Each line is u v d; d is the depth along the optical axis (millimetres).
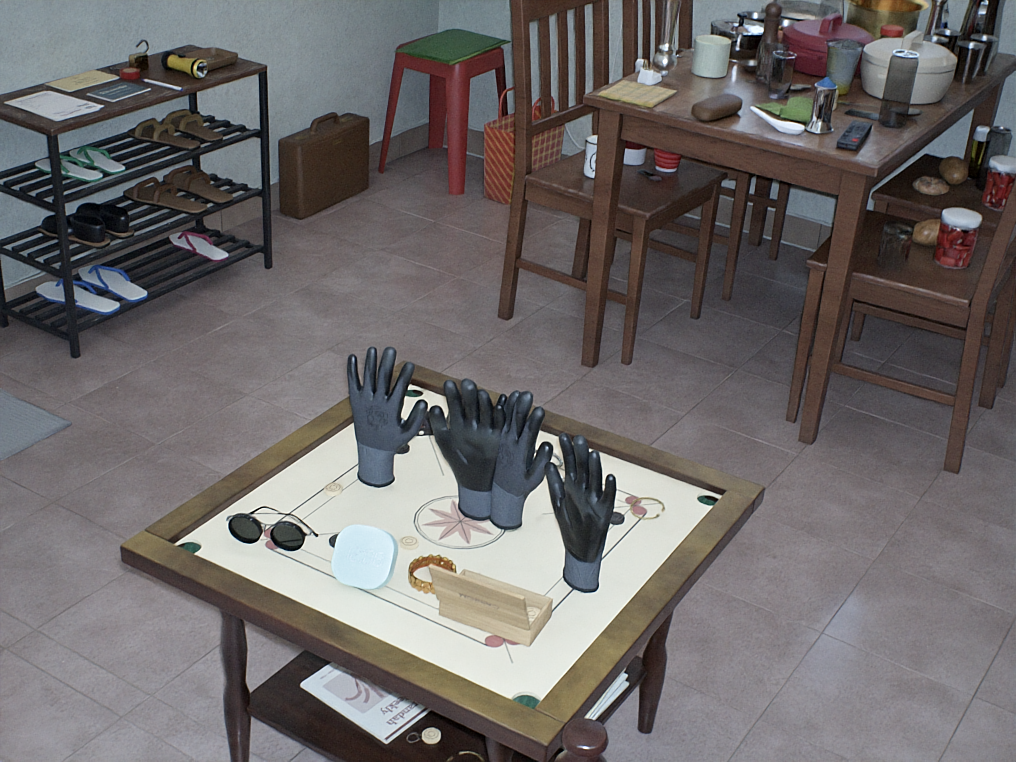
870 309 3693
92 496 3038
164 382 3499
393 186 4794
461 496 2192
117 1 3721
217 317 3835
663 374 3696
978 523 3154
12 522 2937
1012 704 2616
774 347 3877
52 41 3580
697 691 2595
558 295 4094
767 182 4399
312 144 4402
